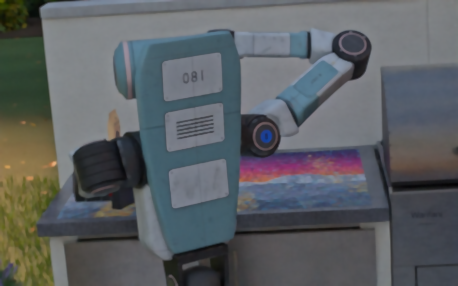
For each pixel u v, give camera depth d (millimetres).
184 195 2466
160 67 2370
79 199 2750
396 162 2985
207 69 2428
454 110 3003
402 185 3011
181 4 3482
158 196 2438
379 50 3502
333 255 3006
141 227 2519
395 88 3063
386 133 3086
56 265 3073
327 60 2721
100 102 3585
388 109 3020
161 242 2494
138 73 2359
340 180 3205
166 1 3482
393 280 3021
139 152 2438
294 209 2973
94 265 3045
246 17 3495
